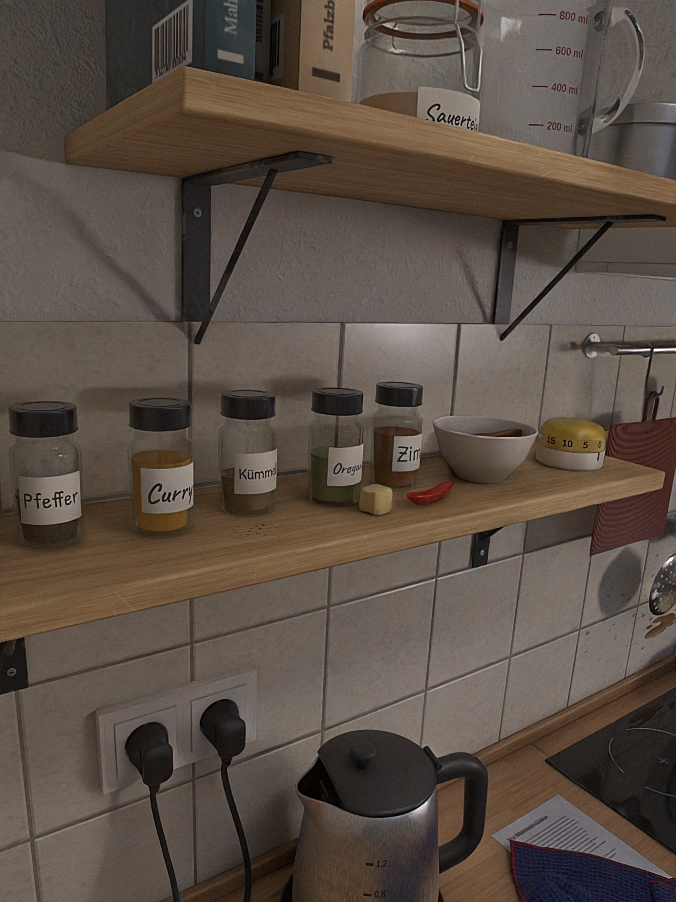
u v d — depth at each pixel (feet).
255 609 2.157
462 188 1.665
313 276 2.021
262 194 1.467
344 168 1.458
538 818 2.731
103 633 1.881
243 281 1.898
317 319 2.063
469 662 2.844
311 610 2.289
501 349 2.518
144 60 1.328
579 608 3.233
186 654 2.050
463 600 2.727
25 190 1.539
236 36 1.129
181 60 1.186
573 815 2.753
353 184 1.700
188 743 2.090
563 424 2.330
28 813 1.873
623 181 1.609
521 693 3.122
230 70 1.138
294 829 2.488
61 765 1.898
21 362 1.602
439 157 1.288
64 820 1.942
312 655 2.338
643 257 2.428
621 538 2.857
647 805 2.804
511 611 2.928
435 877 2.066
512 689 3.072
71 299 1.652
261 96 1.062
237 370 1.930
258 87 1.056
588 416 2.919
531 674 3.132
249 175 1.537
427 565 2.560
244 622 2.144
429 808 1.986
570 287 2.690
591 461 2.303
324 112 1.130
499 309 2.469
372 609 2.450
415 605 2.574
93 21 1.533
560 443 2.304
